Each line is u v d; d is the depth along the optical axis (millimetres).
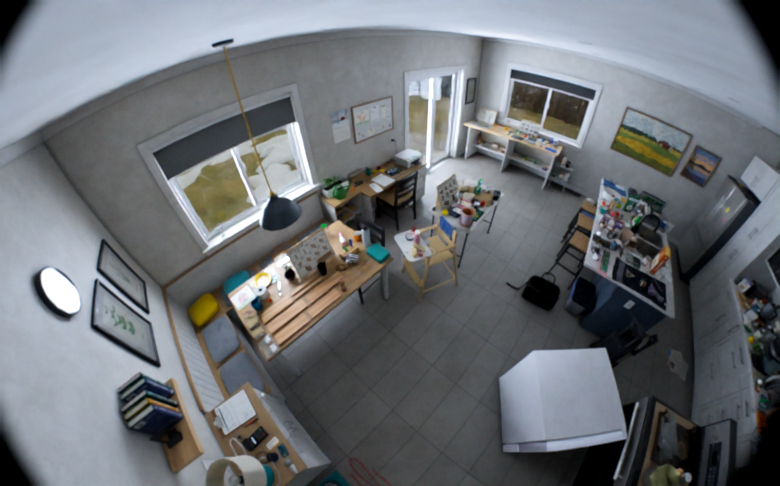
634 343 1685
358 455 1752
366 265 2390
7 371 244
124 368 851
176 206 1879
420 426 1921
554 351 1547
